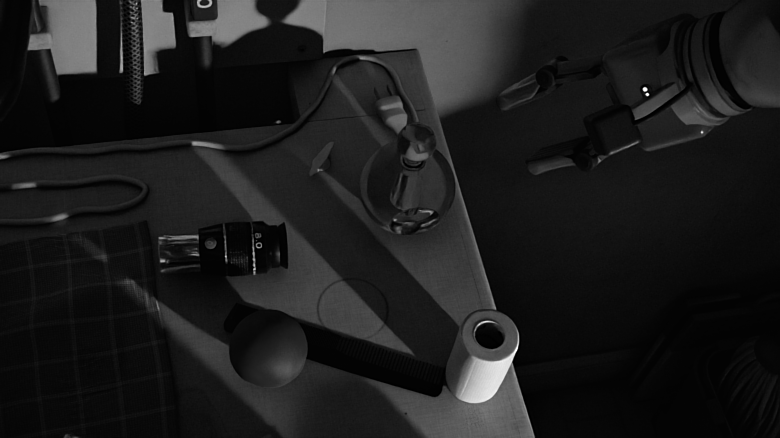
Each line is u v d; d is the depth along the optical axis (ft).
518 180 4.071
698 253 4.980
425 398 2.615
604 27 3.393
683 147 4.131
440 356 2.685
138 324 2.634
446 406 2.609
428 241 2.878
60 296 2.631
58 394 2.509
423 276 2.813
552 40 3.391
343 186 2.949
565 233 4.521
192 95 3.236
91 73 2.987
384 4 3.080
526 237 4.475
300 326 2.563
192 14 2.534
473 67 3.420
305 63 3.189
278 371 2.478
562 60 2.332
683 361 5.602
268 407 2.554
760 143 4.235
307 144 3.017
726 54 1.959
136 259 2.735
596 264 4.842
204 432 2.501
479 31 3.275
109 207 2.801
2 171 2.848
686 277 5.182
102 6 2.782
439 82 3.448
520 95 2.367
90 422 2.479
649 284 5.157
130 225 2.792
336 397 2.589
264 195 2.901
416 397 2.614
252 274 2.702
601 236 4.617
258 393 2.572
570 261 4.758
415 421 2.577
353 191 2.943
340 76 3.176
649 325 5.602
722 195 4.540
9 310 2.613
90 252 2.734
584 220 4.460
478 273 2.838
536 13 3.262
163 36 2.925
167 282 2.715
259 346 2.468
